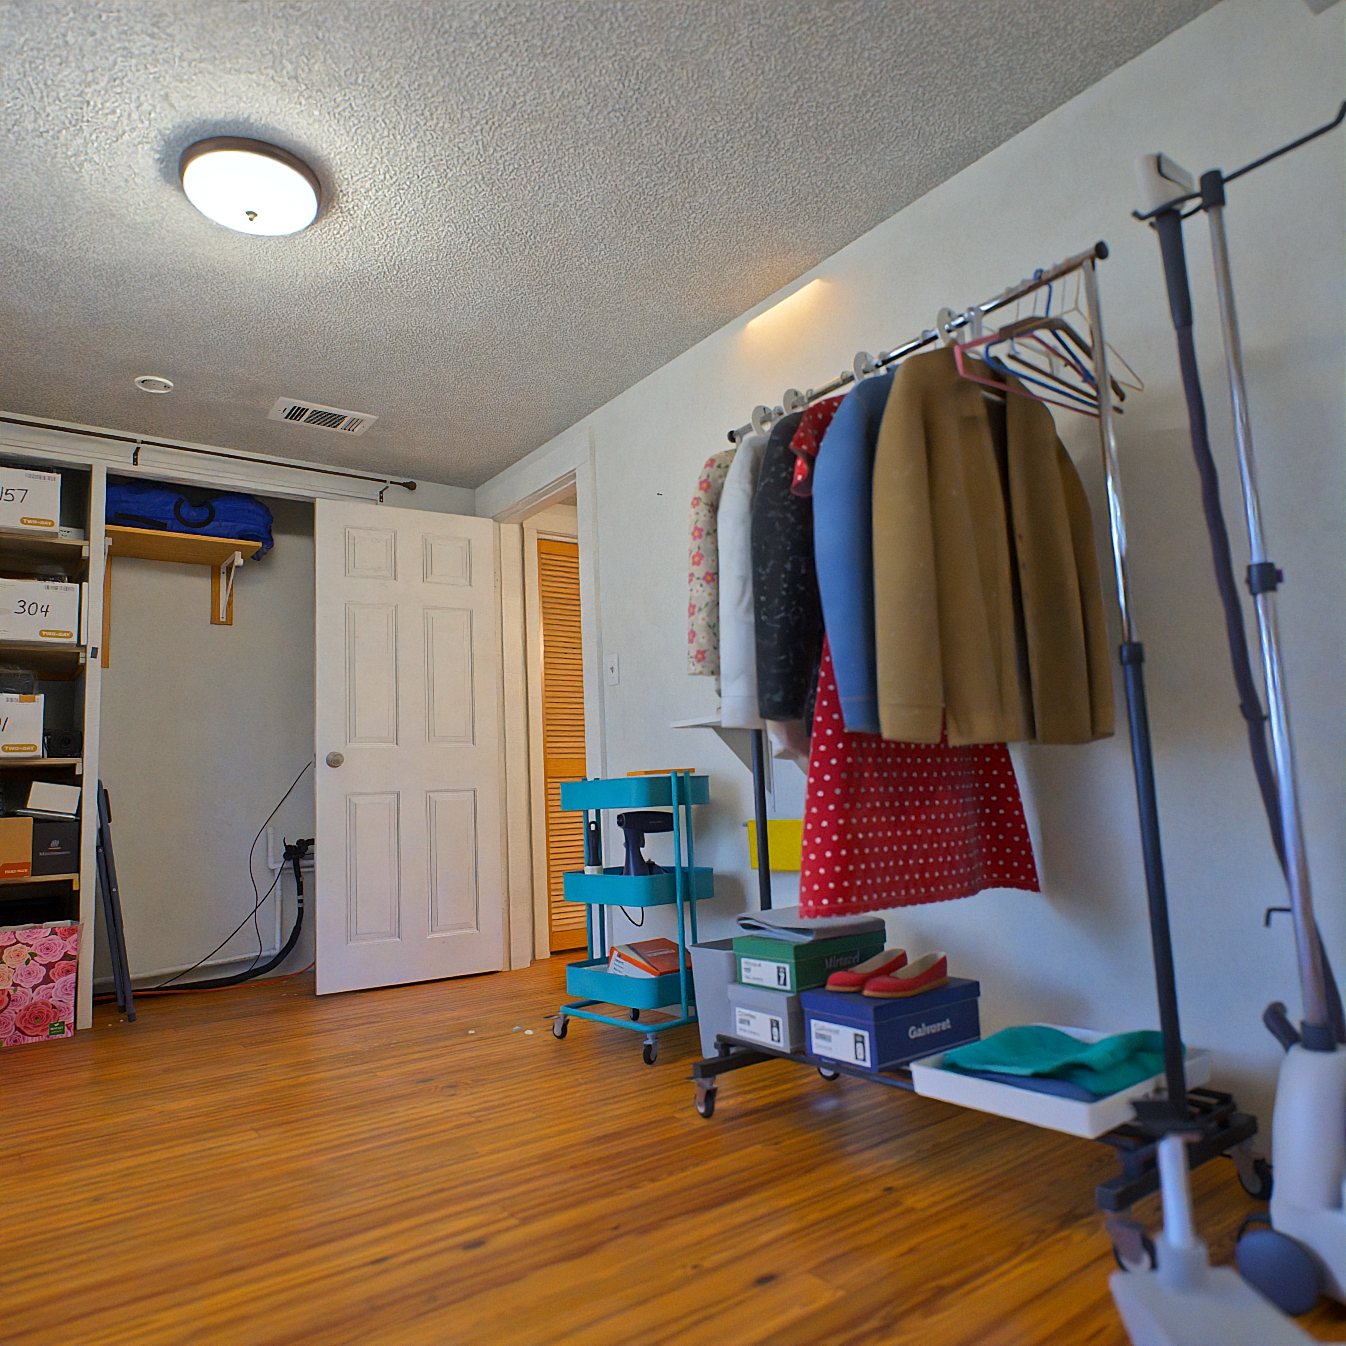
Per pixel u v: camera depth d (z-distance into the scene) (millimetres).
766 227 2533
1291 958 1698
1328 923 1654
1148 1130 967
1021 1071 1551
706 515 2097
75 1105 2420
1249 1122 1597
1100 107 2048
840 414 1765
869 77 2013
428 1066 2646
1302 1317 1227
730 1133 2009
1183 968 1847
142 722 4075
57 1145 2120
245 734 4315
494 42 1874
